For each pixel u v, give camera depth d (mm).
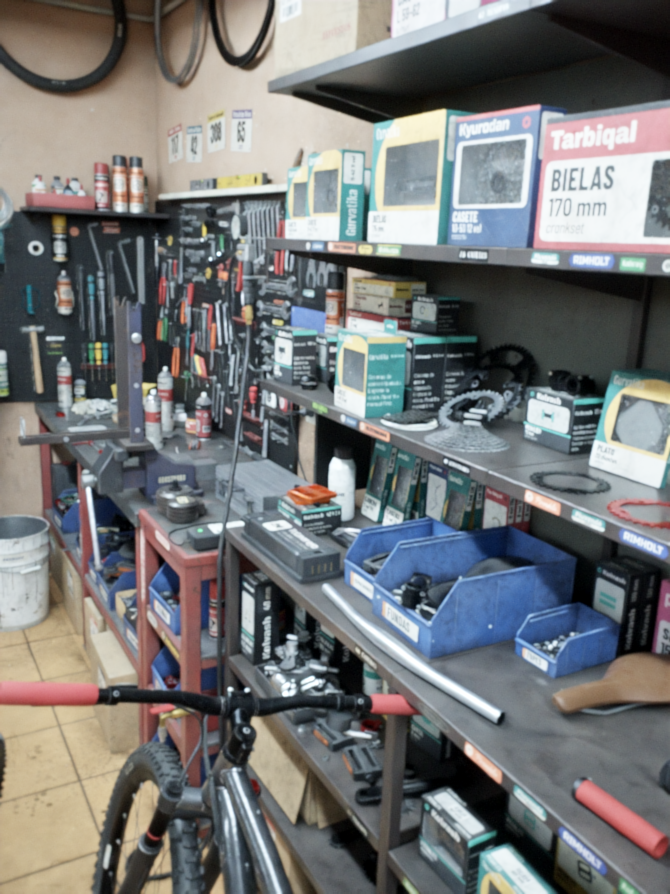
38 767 2715
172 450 3277
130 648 2805
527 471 1476
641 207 1167
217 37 3154
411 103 2123
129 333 2448
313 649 2259
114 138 3973
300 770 2000
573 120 1258
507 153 1468
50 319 4004
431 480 2103
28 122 3779
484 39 1487
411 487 2134
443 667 1498
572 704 1336
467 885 1423
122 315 2581
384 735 1901
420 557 1723
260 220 3032
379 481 2273
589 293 1686
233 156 3247
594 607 1613
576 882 1446
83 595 3423
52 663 3358
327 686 2000
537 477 1434
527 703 1393
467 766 1731
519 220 1396
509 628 1603
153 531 2393
